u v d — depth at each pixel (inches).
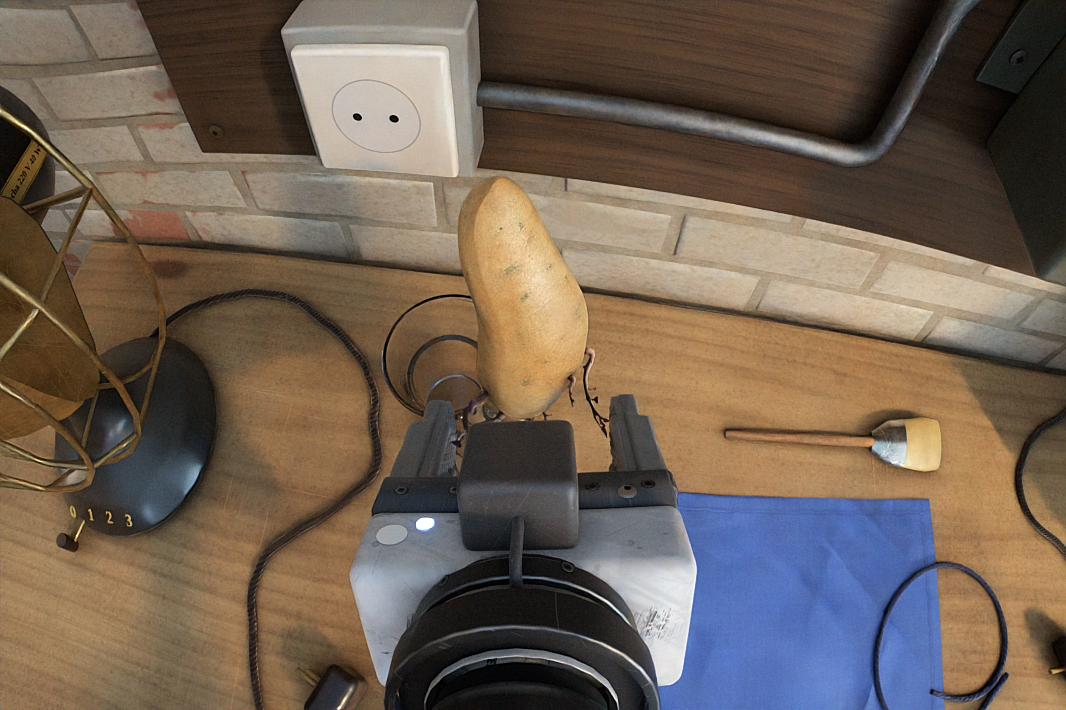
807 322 21.10
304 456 17.65
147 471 15.81
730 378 19.14
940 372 19.43
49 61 14.11
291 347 19.31
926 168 12.57
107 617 14.92
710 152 13.77
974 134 11.30
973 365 19.61
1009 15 8.83
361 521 16.84
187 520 16.54
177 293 20.22
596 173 14.98
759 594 16.03
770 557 16.51
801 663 15.08
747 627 15.61
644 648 5.53
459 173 13.87
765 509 17.18
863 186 13.60
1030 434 18.31
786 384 19.09
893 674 14.75
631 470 7.89
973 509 17.07
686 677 15.02
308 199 19.03
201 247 22.33
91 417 13.80
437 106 11.78
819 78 11.34
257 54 12.68
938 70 10.26
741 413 18.60
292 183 18.42
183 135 16.81
